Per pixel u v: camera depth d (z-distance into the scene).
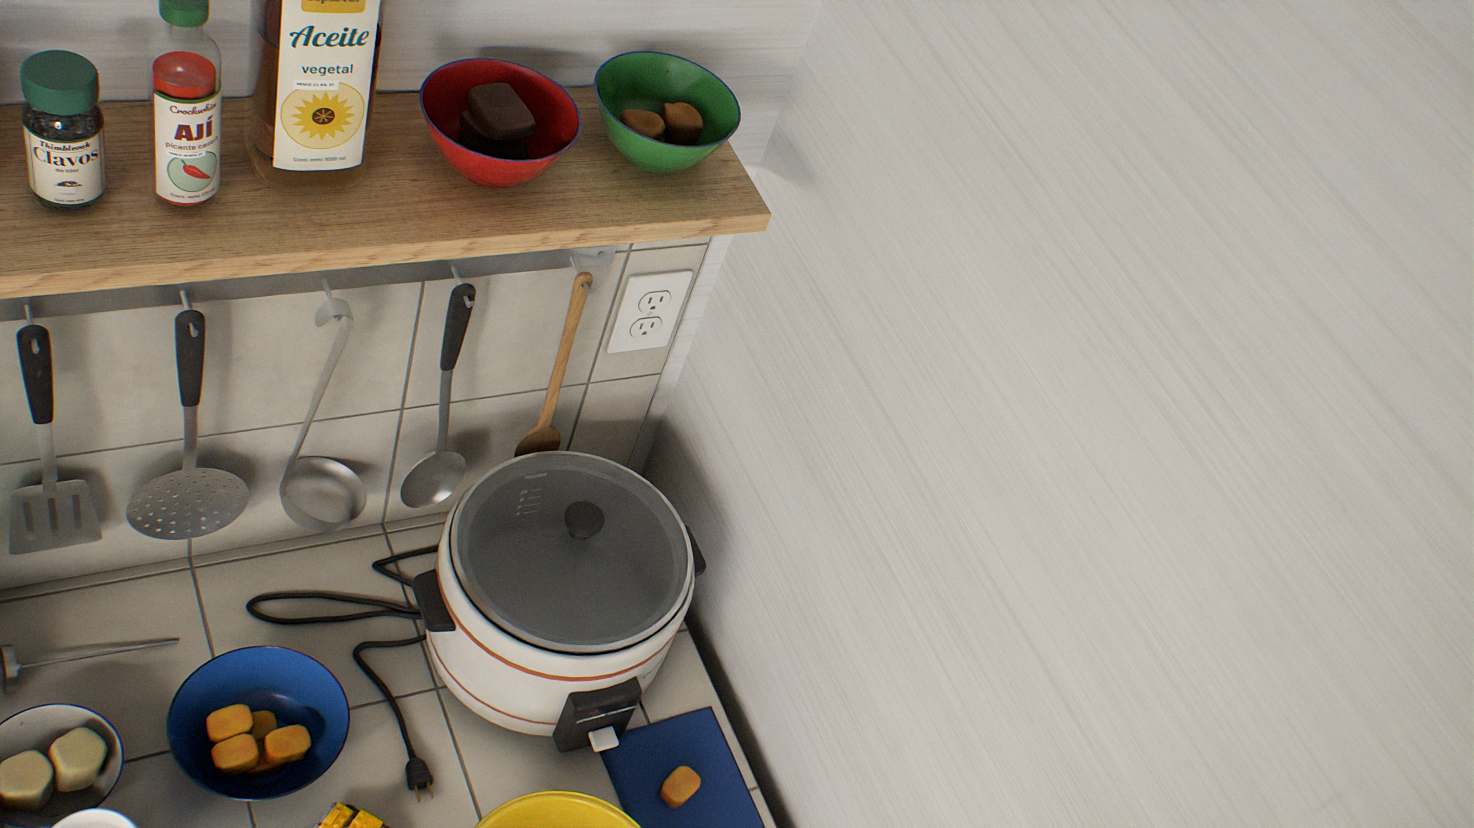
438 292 1.315
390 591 1.519
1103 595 1.028
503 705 1.399
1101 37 0.951
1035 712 1.117
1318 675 0.867
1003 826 1.176
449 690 1.464
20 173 0.957
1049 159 1.013
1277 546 0.881
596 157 1.146
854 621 1.340
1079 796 1.084
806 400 1.360
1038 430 1.066
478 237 1.046
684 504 1.636
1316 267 0.826
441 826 1.369
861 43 1.197
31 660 1.356
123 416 1.272
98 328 1.179
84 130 0.902
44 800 1.248
